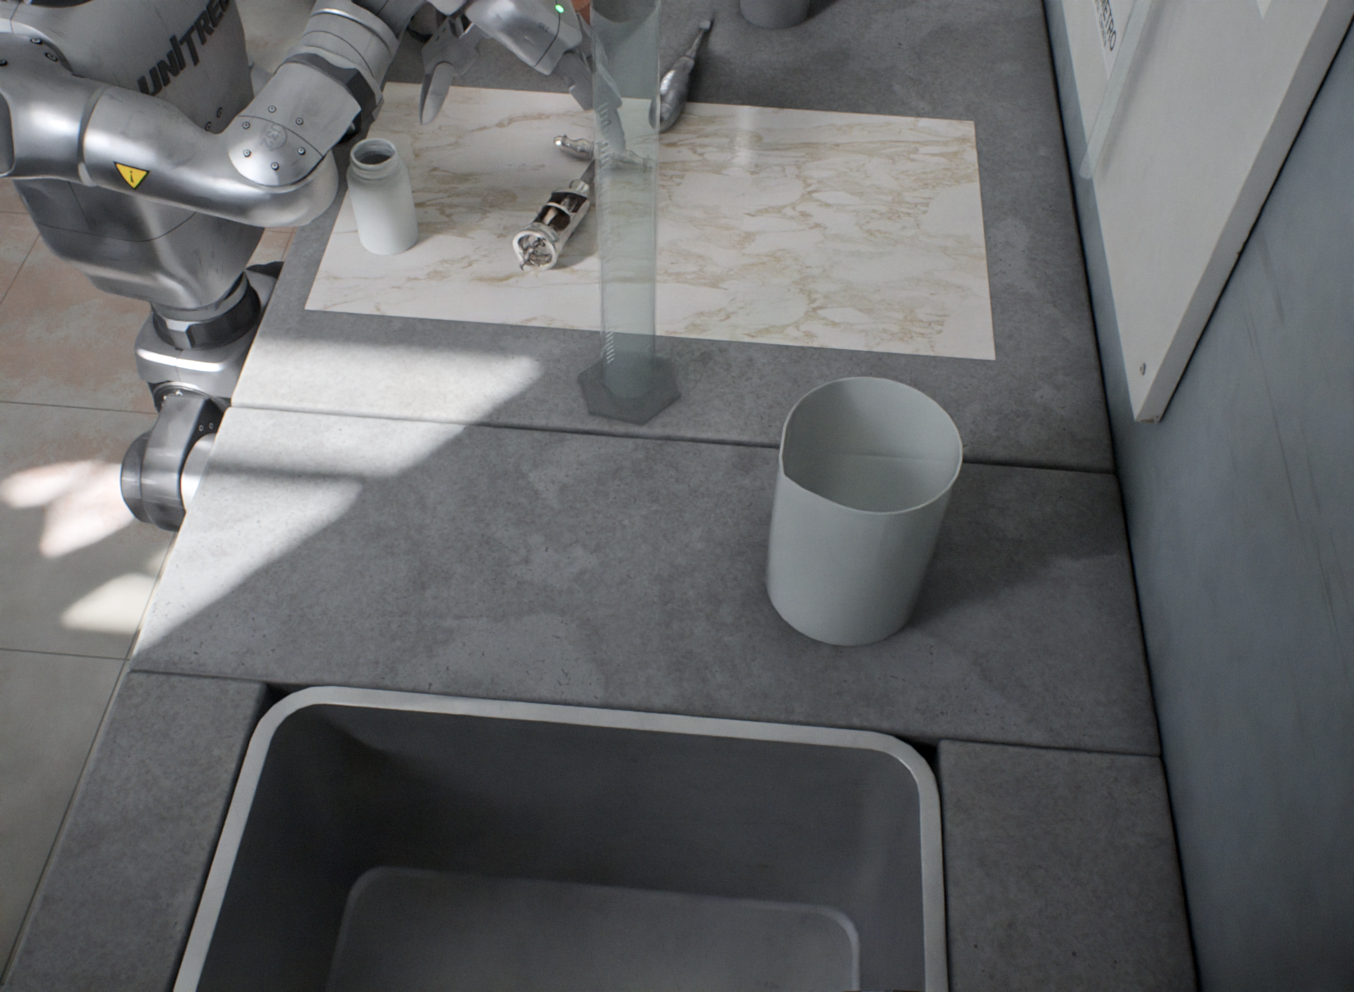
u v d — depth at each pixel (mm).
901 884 833
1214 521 765
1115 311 996
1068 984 725
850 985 985
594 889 1025
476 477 934
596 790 890
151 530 1999
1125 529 918
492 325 1026
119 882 750
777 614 868
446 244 1080
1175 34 849
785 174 1143
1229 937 698
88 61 892
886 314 1041
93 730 1793
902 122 1191
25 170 858
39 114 833
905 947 799
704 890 1017
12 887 1658
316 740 855
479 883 1027
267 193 849
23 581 1938
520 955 994
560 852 981
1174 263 816
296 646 846
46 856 1684
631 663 844
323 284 1049
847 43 1266
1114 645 859
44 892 746
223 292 1120
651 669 841
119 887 748
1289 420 674
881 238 1095
